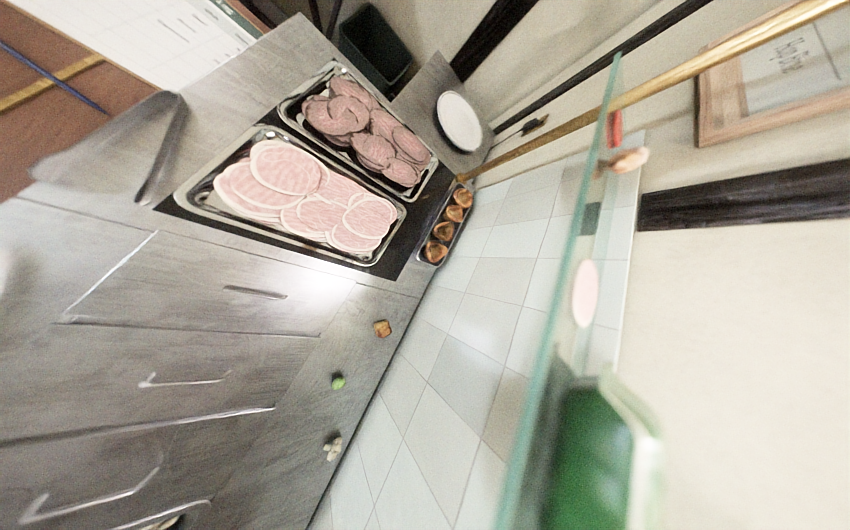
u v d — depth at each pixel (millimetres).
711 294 204
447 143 657
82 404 221
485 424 278
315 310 373
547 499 110
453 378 355
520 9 657
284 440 358
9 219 194
